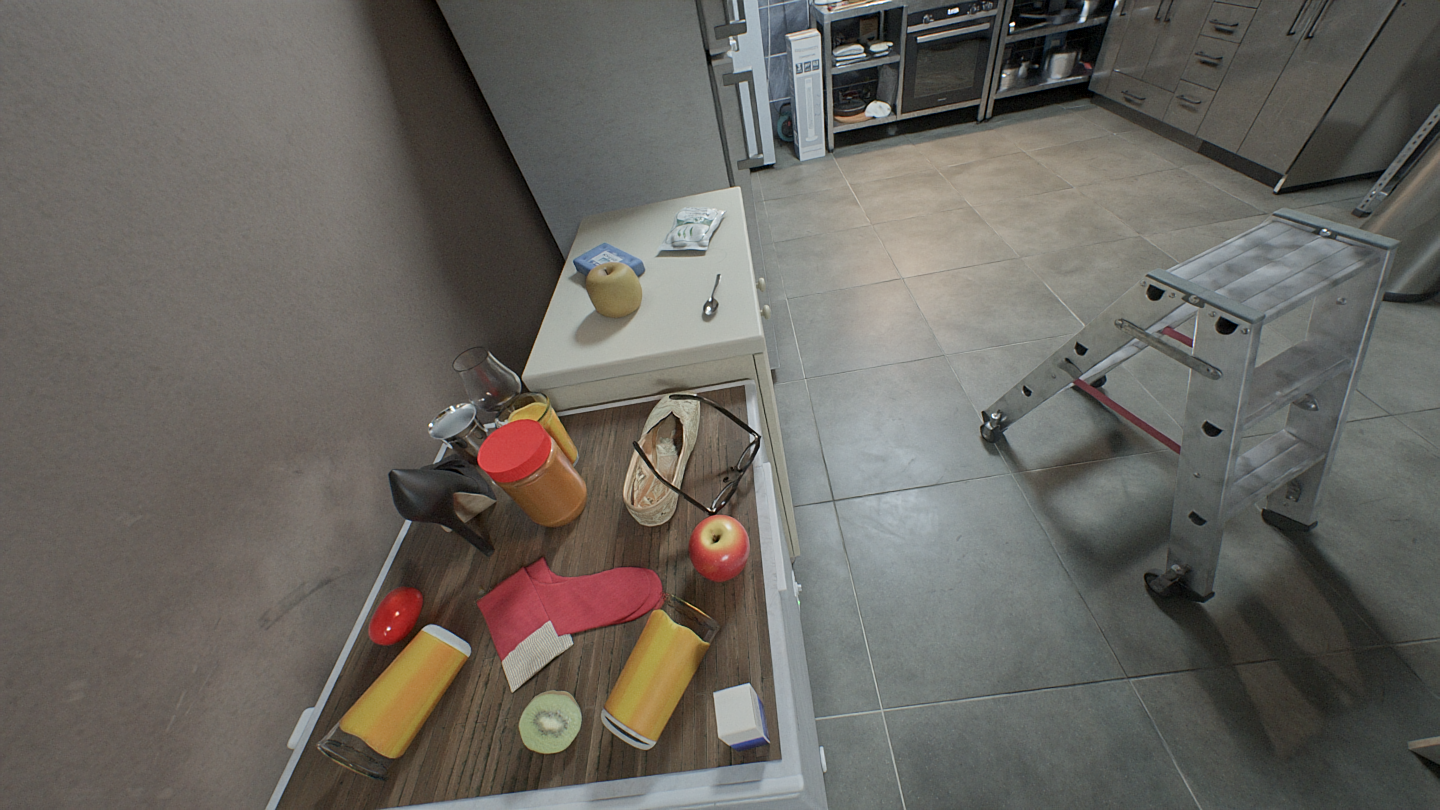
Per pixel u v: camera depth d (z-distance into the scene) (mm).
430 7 1120
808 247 2743
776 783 438
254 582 571
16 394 416
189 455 529
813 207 3080
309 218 721
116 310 489
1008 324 2041
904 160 3362
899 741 1119
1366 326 996
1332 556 1244
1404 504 1304
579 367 790
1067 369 1258
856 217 2899
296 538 627
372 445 765
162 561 492
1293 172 2305
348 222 790
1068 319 2004
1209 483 1040
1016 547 1387
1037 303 2104
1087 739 1070
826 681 1228
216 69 624
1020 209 2669
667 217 1138
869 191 3113
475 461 783
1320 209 2250
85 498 446
